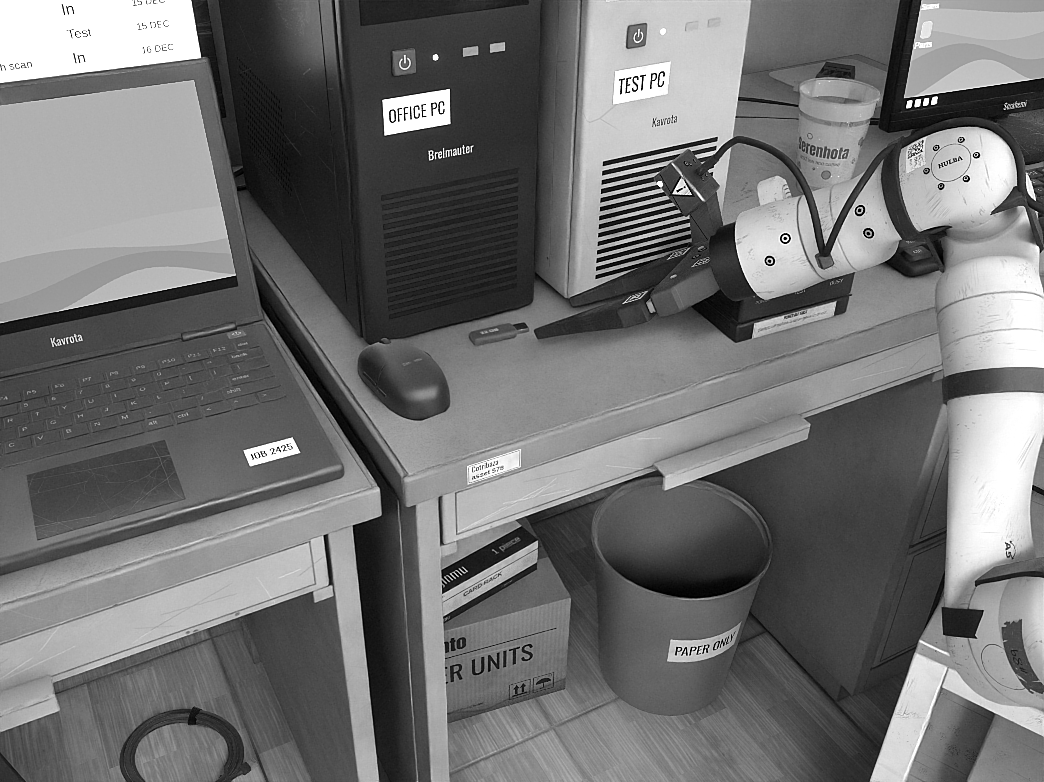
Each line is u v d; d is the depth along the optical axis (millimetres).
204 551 764
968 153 707
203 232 938
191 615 823
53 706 776
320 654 1042
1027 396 683
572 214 984
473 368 954
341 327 1009
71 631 775
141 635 809
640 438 975
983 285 700
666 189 840
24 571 735
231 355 933
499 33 860
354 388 925
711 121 994
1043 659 607
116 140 889
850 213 770
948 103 1327
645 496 1568
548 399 916
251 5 1008
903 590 1404
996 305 694
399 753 1211
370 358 914
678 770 1471
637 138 960
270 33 975
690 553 1620
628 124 947
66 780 1443
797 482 1486
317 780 1327
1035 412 687
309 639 1079
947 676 934
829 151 1224
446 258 952
